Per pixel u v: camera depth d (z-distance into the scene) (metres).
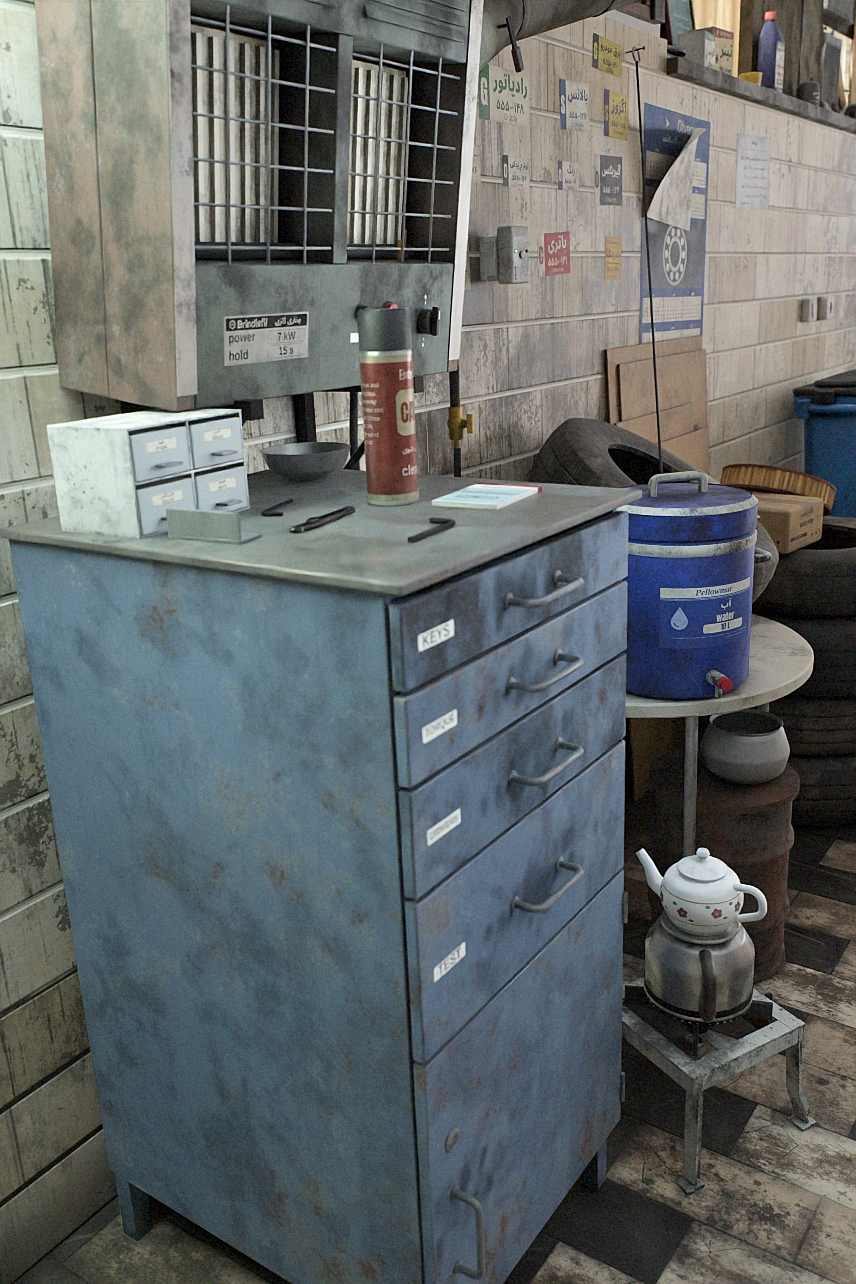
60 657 1.355
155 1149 1.547
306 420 1.819
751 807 2.065
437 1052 1.203
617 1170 1.755
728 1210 1.670
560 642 1.300
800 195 3.747
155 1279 1.596
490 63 2.149
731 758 2.113
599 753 1.436
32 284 1.396
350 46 1.422
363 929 1.170
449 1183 1.261
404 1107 1.211
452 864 1.166
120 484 1.231
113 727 1.331
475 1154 1.305
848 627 2.637
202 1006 1.384
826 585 2.635
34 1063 1.574
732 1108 1.875
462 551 1.113
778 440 3.921
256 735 1.185
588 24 2.434
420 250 1.758
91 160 1.302
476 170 2.160
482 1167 1.325
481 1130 1.309
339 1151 1.301
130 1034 1.502
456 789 1.151
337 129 1.442
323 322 1.510
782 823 2.128
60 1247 1.658
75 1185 1.671
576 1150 1.562
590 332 2.644
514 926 1.305
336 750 1.120
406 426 1.344
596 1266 1.585
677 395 3.057
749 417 3.640
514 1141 1.389
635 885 2.581
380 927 1.154
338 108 1.433
